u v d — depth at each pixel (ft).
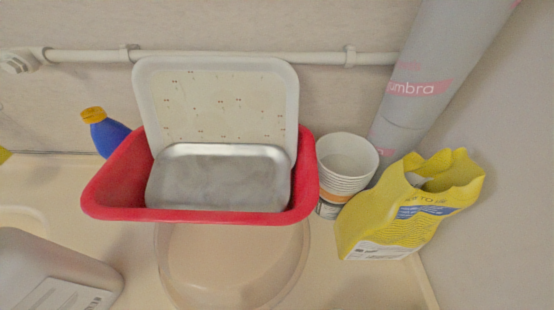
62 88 1.395
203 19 1.053
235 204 1.182
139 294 1.243
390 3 0.973
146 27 1.091
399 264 1.348
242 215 0.880
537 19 0.702
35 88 1.403
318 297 1.227
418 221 1.003
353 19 1.028
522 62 0.744
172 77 1.150
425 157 1.262
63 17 1.070
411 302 1.207
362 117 1.485
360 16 1.017
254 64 1.080
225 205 1.180
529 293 0.706
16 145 1.869
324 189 1.241
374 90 1.319
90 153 1.917
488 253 0.853
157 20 1.064
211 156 1.300
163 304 1.208
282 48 1.146
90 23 1.086
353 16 1.018
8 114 1.590
